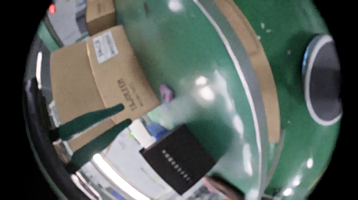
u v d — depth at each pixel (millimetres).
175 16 83
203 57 88
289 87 466
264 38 480
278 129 510
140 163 2614
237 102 83
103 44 199
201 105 130
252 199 137
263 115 84
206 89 108
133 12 143
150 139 679
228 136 115
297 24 192
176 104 191
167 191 659
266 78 482
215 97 103
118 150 2365
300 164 361
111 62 211
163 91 178
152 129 491
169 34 106
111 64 210
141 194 510
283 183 580
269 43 469
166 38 114
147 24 129
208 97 111
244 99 75
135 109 227
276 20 321
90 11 169
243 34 430
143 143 649
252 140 84
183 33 90
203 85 108
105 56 201
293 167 462
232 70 72
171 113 244
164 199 2642
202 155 189
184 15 75
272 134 570
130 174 2356
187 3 64
